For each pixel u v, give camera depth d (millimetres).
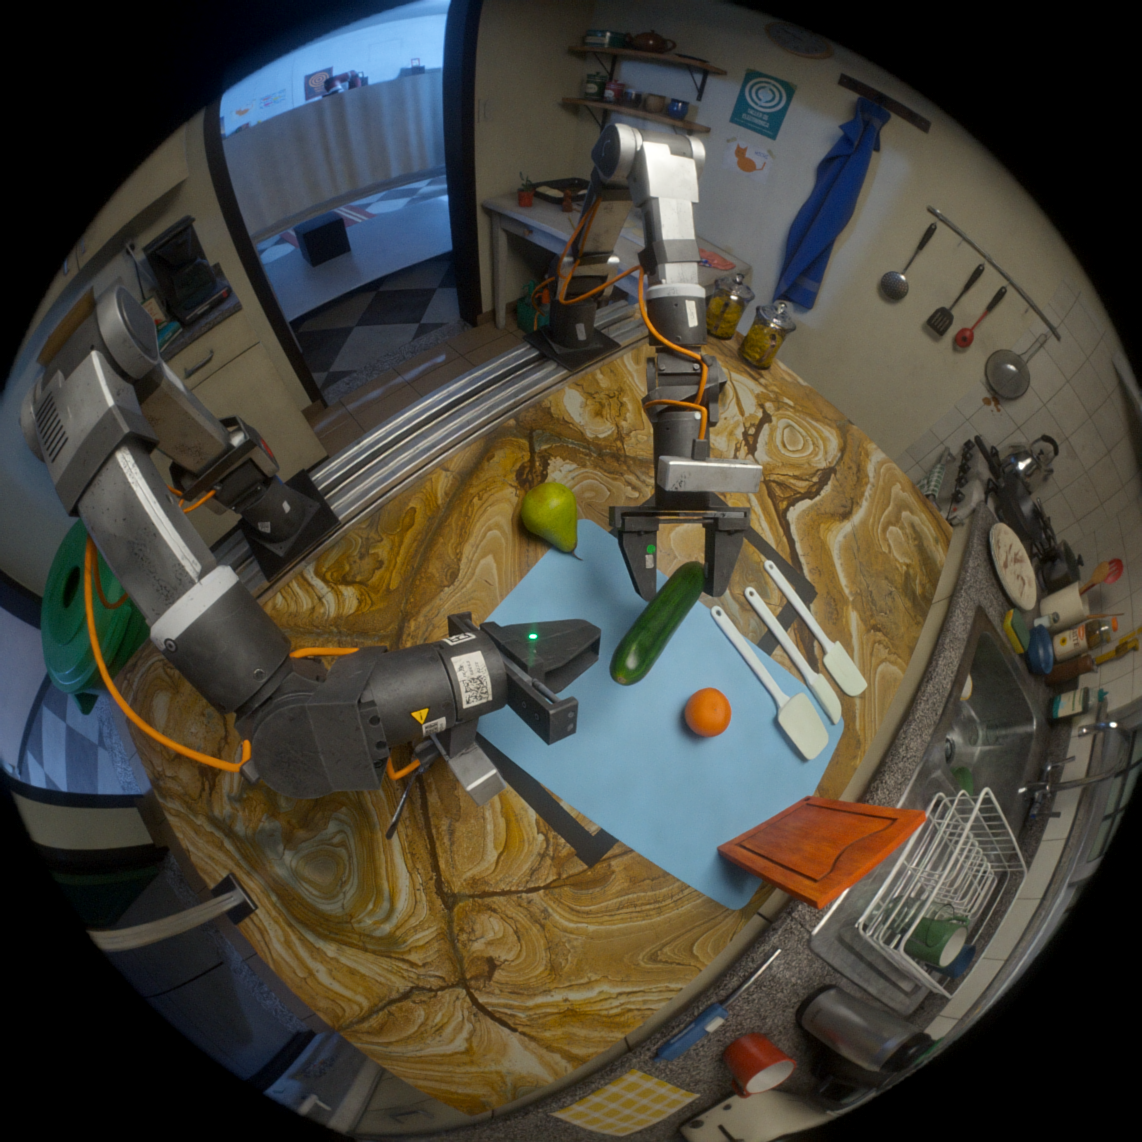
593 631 311
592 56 794
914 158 479
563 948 362
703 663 506
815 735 467
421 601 500
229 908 289
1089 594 604
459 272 1727
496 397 586
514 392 592
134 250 468
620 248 1186
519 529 551
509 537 545
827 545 601
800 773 461
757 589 556
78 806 548
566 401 647
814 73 411
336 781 176
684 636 516
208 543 1275
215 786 373
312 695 174
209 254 751
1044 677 578
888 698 513
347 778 178
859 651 537
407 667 218
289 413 1207
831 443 696
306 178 1026
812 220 914
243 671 152
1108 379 329
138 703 386
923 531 650
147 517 122
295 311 1679
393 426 556
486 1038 298
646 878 403
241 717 160
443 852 394
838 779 463
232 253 821
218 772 381
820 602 560
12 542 526
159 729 381
